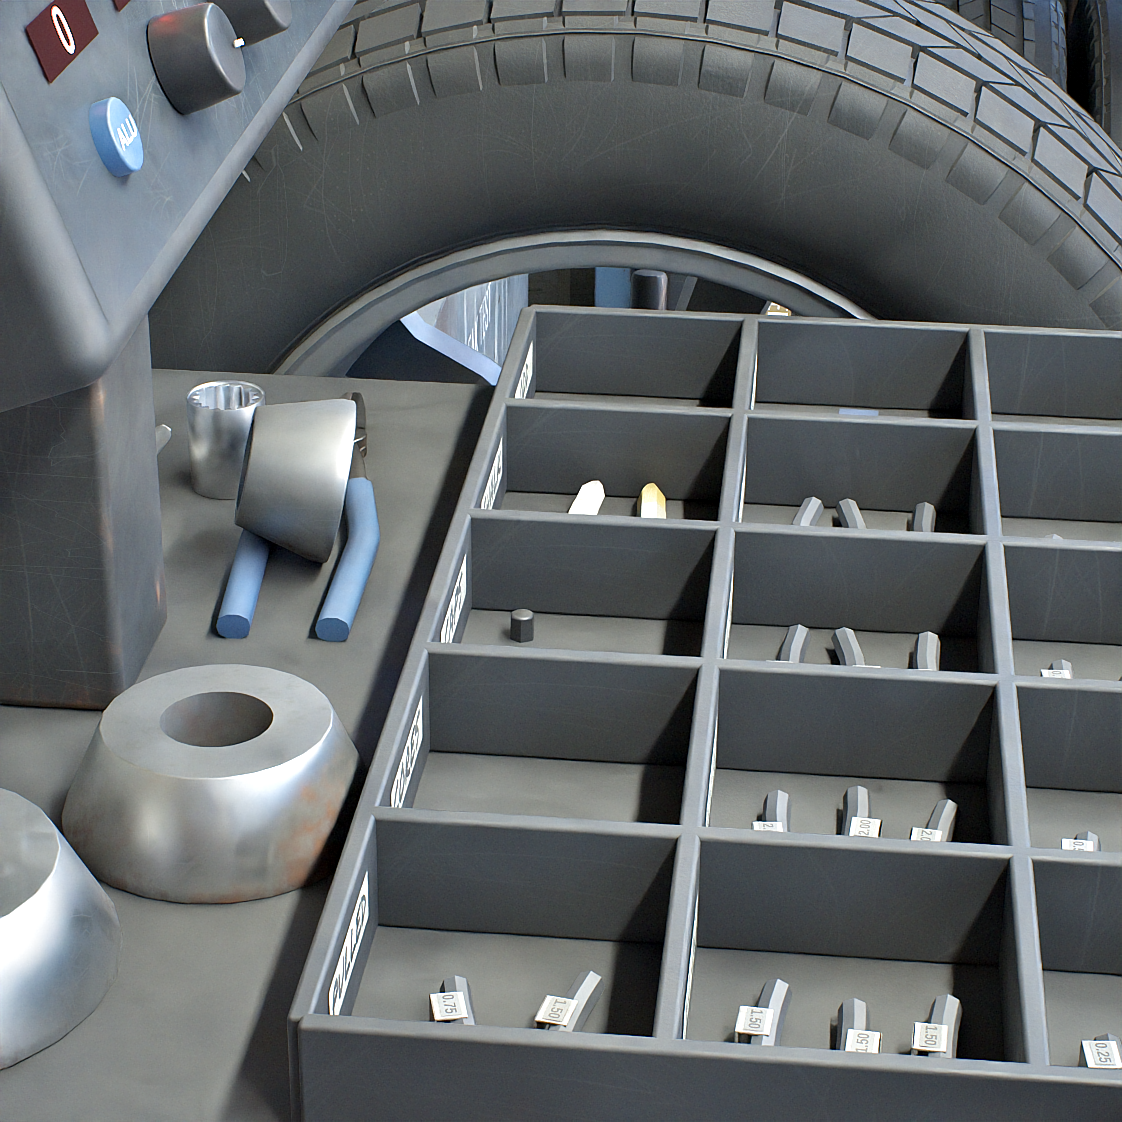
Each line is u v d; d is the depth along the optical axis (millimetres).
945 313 1361
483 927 936
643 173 1343
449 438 1317
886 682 1013
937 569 1123
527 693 1032
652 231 1390
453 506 1248
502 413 1233
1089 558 1114
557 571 1142
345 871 890
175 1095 856
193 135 923
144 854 953
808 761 1032
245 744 969
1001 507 1239
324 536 1161
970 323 1361
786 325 1339
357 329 1427
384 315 1422
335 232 1374
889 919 917
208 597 1164
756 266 1382
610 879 922
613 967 921
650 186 1348
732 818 1007
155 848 952
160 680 1011
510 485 1260
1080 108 1466
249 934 937
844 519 1220
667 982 836
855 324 1336
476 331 2417
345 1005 879
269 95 1018
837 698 1019
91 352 798
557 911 930
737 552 1130
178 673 1016
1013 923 869
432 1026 814
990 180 1328
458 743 1045
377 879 932
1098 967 917
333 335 1429
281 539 1171
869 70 1324
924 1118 805
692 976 904
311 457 1153
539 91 1330
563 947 931
